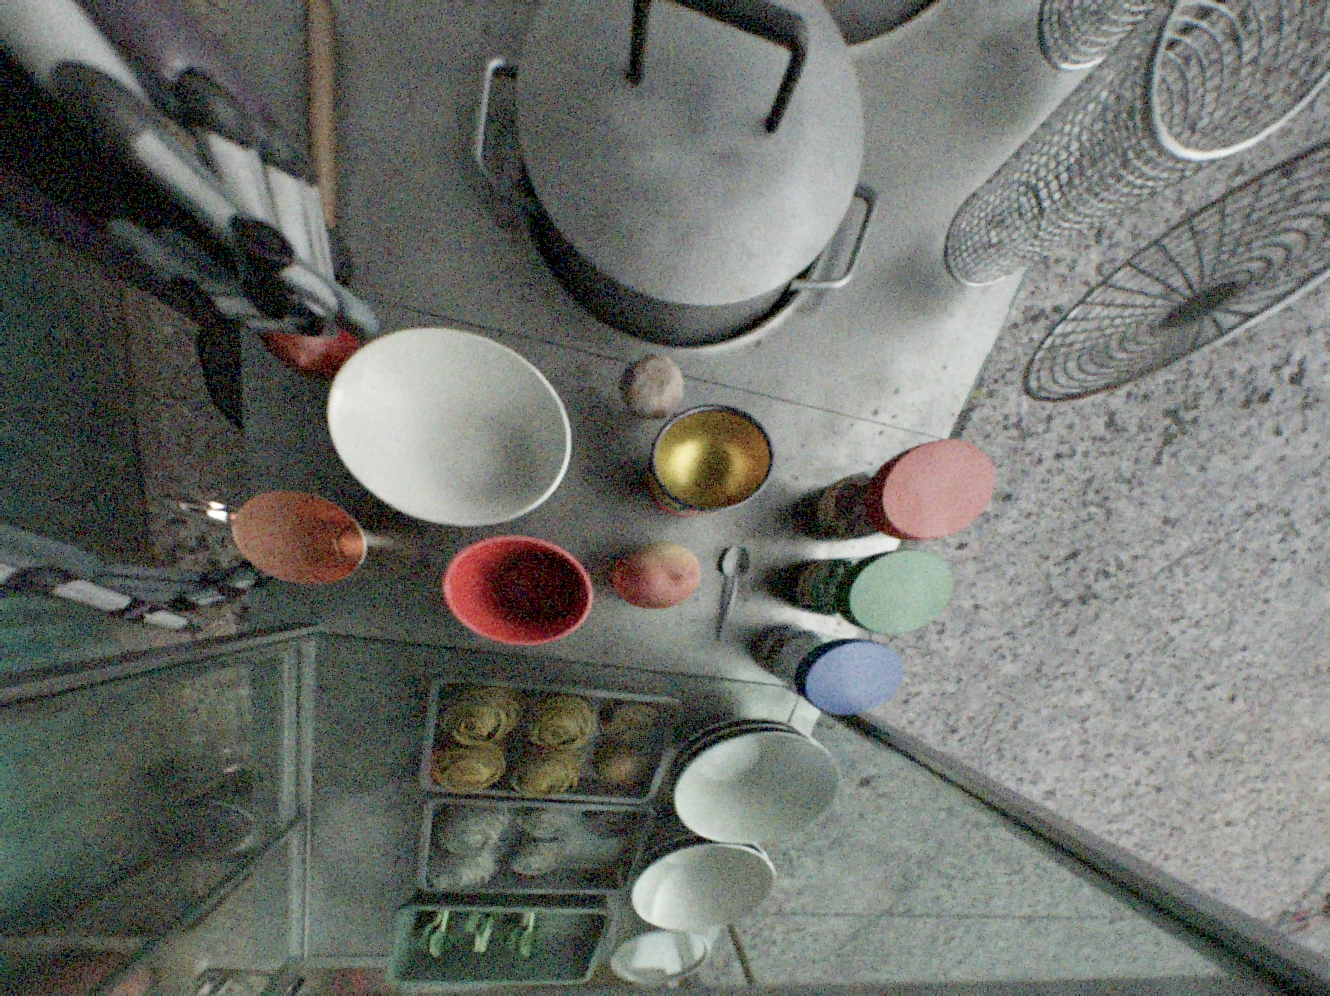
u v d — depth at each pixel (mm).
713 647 360
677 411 292
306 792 355
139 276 531
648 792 365
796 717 396
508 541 223
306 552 267
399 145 230
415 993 76
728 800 339
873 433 313
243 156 112
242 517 216
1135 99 161
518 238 250
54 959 885
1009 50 247
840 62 205
